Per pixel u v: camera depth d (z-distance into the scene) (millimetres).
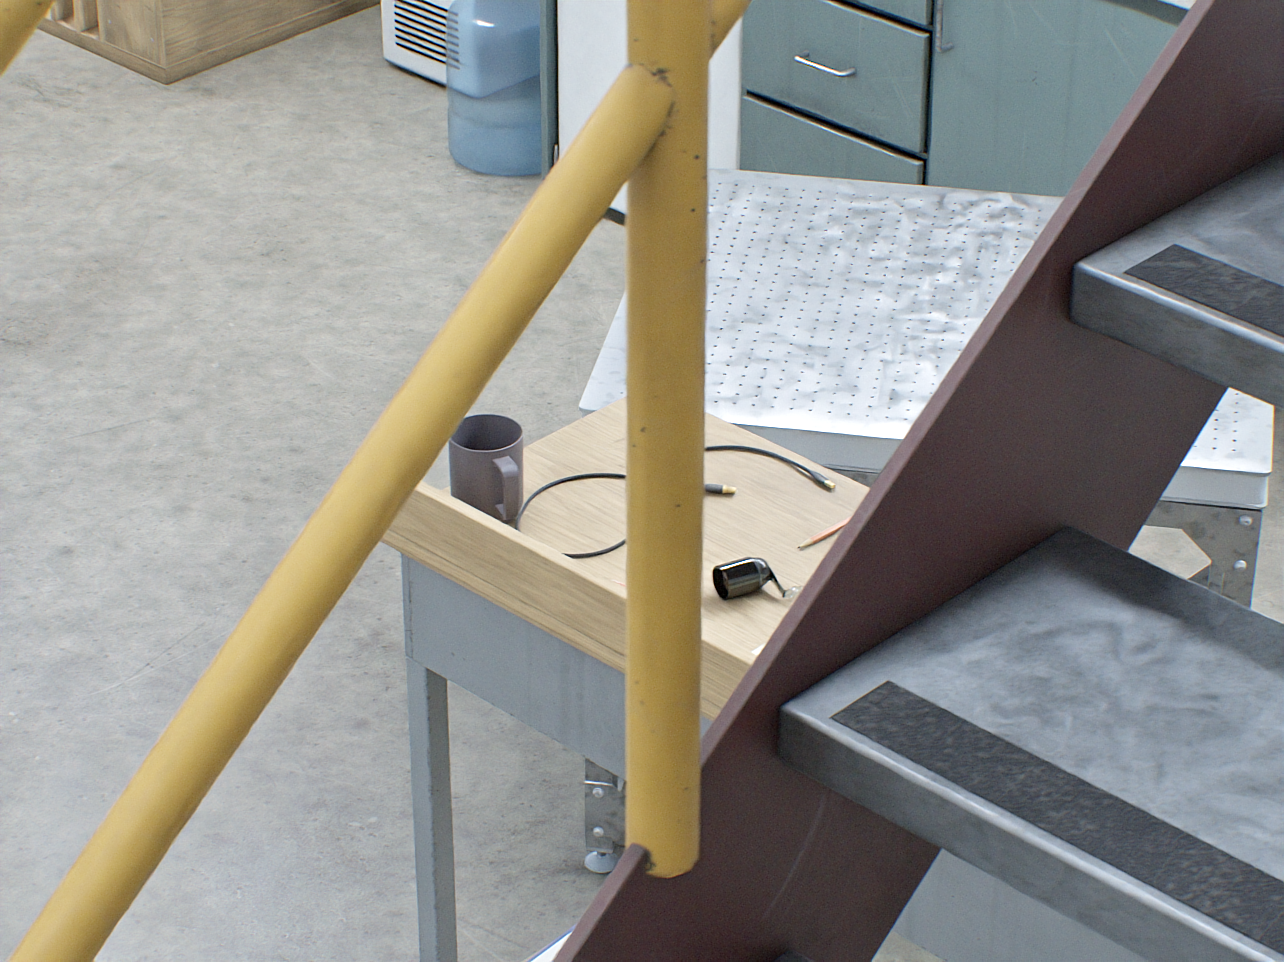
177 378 5898
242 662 1453
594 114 1510
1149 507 2024
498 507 3643
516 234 1495
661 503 1632
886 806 1760
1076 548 1931
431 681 3756
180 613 5234
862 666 1824
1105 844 1682
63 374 5911
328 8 7284
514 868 4667
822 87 5815
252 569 5348
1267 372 1774
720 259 4594
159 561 5368
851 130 5835
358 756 4901
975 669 1821
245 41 7134
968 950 3253
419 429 1474
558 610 3499
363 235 6392
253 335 6038
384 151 6723
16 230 6414
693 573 1661
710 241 4642
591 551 3626
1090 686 1807
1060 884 1686
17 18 1200
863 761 1759
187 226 6427
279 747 4920
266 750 4913
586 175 1497
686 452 1620
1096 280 1836
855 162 5832
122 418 5774
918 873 1983
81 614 5231
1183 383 1996
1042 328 1849
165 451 5675
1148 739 1764
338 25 7294
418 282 6221
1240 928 1622
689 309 1576
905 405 4239
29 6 1202
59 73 7072
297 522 5474
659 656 1682
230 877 4646
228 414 5786
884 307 4471
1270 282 1822
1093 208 1841
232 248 6344
